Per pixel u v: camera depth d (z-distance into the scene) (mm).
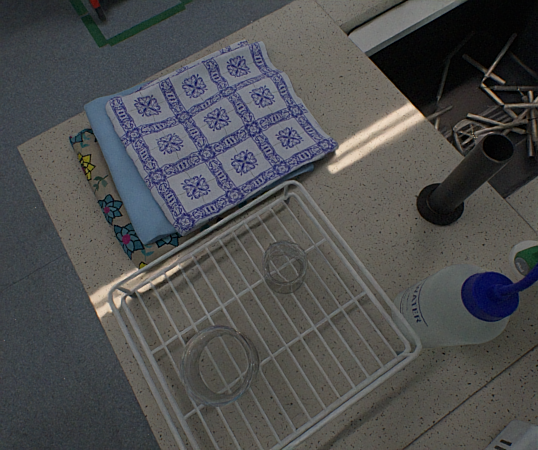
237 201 501
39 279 1434
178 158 516
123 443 1238
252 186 506
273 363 457
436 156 541
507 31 876
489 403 433
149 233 488
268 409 440
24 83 1750
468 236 500
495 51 900
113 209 511
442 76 864
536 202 512
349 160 545
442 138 550
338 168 541
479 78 876
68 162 562
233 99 543
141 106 546
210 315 461
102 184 524
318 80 594
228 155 526
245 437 432
